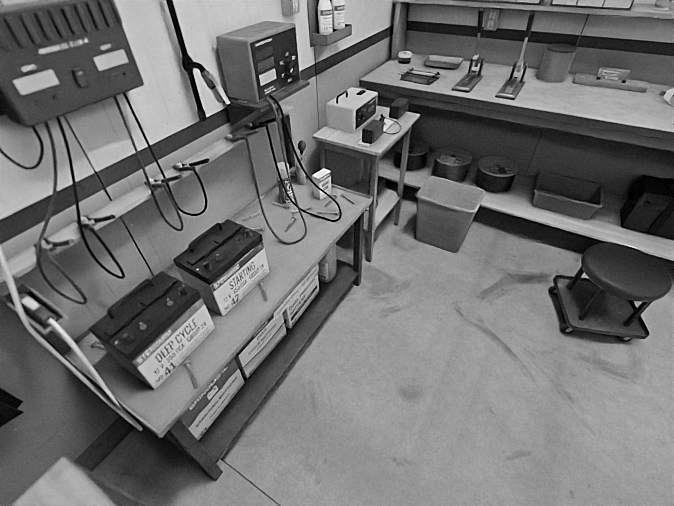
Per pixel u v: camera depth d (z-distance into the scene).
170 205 1.345
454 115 2.678
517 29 2.169
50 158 0.960
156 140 1.205
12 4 0.781
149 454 1.509
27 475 1.225
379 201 2.337
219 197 1.551
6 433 1.113
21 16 0.746
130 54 0.960
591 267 1.681
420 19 2.412
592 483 1.383
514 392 1.653
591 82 1.989
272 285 1.368
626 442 1.485
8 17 0.730
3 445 1.118
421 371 1.743
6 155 0.801
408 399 1.645
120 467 1.477
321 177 1.694
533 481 1.394
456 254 2.330
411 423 1.567
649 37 1.895
